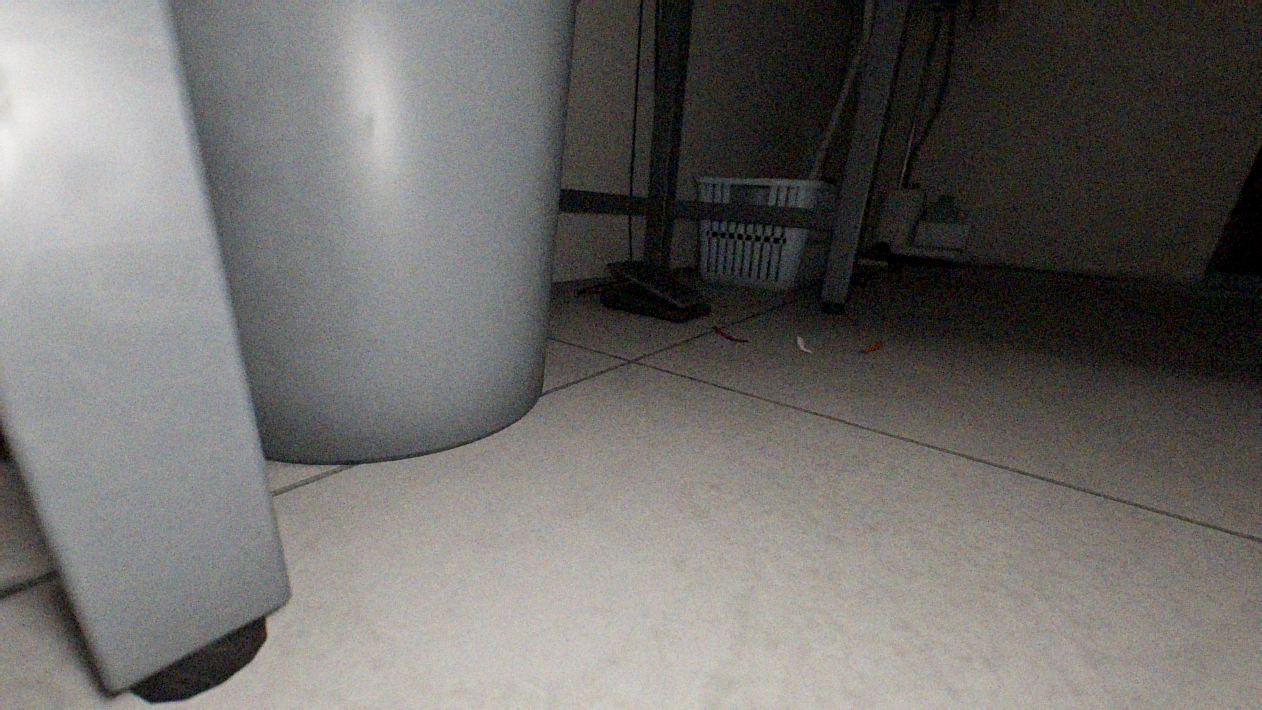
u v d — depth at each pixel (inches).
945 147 84.45
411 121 8.03
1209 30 65.18
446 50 7.97
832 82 73.84
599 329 22.30
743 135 53.14
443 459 10.44
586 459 10.88
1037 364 21.86
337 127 7.61
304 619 6.37
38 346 3.66
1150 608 7.66
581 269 36.17
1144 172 71.55
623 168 37.41
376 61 7.49
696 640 6.49
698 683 5.90
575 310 25.88
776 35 53.99
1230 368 23.80
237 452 4.91
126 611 4.48
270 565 5.43
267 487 5.24
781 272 36.36
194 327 4.39
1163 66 68.20
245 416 4.89
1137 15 68.51
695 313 25.46
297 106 7.35
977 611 7.34
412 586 7.03
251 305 8.45
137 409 4.21
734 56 47.40
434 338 9.62
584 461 10.79
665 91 33.00
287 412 9.30
